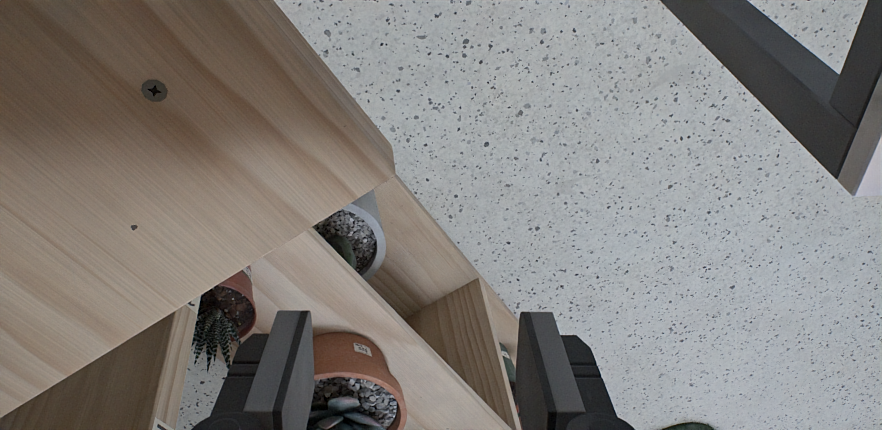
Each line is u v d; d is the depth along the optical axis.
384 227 1.173
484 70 1.055
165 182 0.238
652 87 1.105
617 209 1.235
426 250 1.211
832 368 1.560
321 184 0.246
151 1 0.204
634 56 1.071
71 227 0.244
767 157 1.209
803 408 1.631
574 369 0.147
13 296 0.257
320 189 0.247
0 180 0.231
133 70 0.215
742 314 1.426
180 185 0.240
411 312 1.288
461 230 1.220
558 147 1.147
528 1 1.002
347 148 0.239
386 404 0.801
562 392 0.133
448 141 1.117
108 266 0.255
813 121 0.413
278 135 0.233
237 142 0.233
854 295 1.433
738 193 1.247
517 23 1.019
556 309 1.355
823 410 1.645
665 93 1.114
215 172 0.238
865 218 1.317
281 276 0.764
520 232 1.238
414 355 0.857
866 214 1.311
